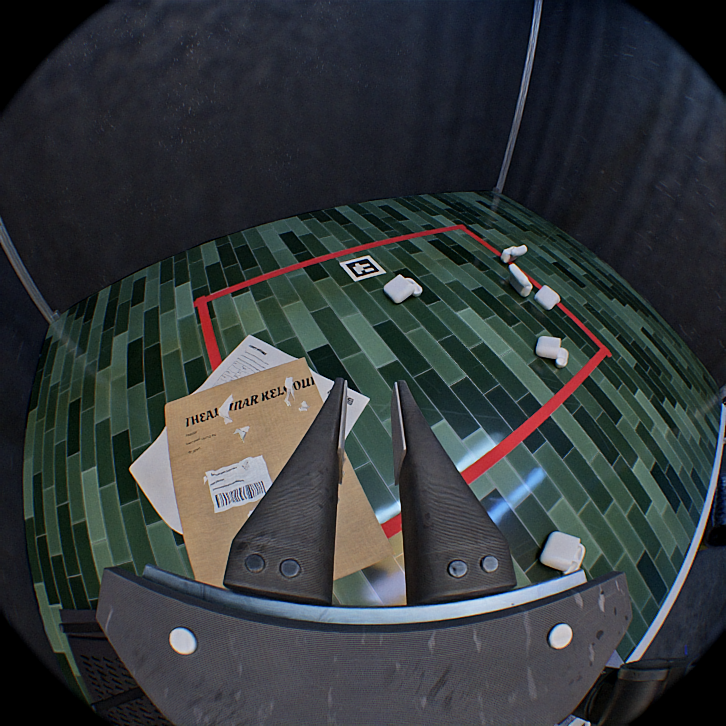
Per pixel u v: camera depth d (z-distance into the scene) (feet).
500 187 3.101
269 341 1.419
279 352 1.378
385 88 1.709
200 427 1.097
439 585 0.166
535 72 1.781
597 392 1.338
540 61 1.628
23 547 0.504
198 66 0.971
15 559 0.404
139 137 1.119
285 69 1.285
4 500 0.517
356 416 1.201
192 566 0.755
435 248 2.051
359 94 1.667
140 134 1.107
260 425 1.131
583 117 1.725
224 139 1.501
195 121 1.282
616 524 0.886
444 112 2.076
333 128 1.831
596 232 2.340
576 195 2.325
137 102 0.922
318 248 1.957
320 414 0.316
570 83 1.566
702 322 1.519
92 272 1.528
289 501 0.219
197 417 1.123
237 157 1.664
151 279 1.727
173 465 0.980
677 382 1.429
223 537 0.844
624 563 0.761
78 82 0.519
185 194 1.647
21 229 0.865
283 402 1.199
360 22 1.130
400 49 1.433
